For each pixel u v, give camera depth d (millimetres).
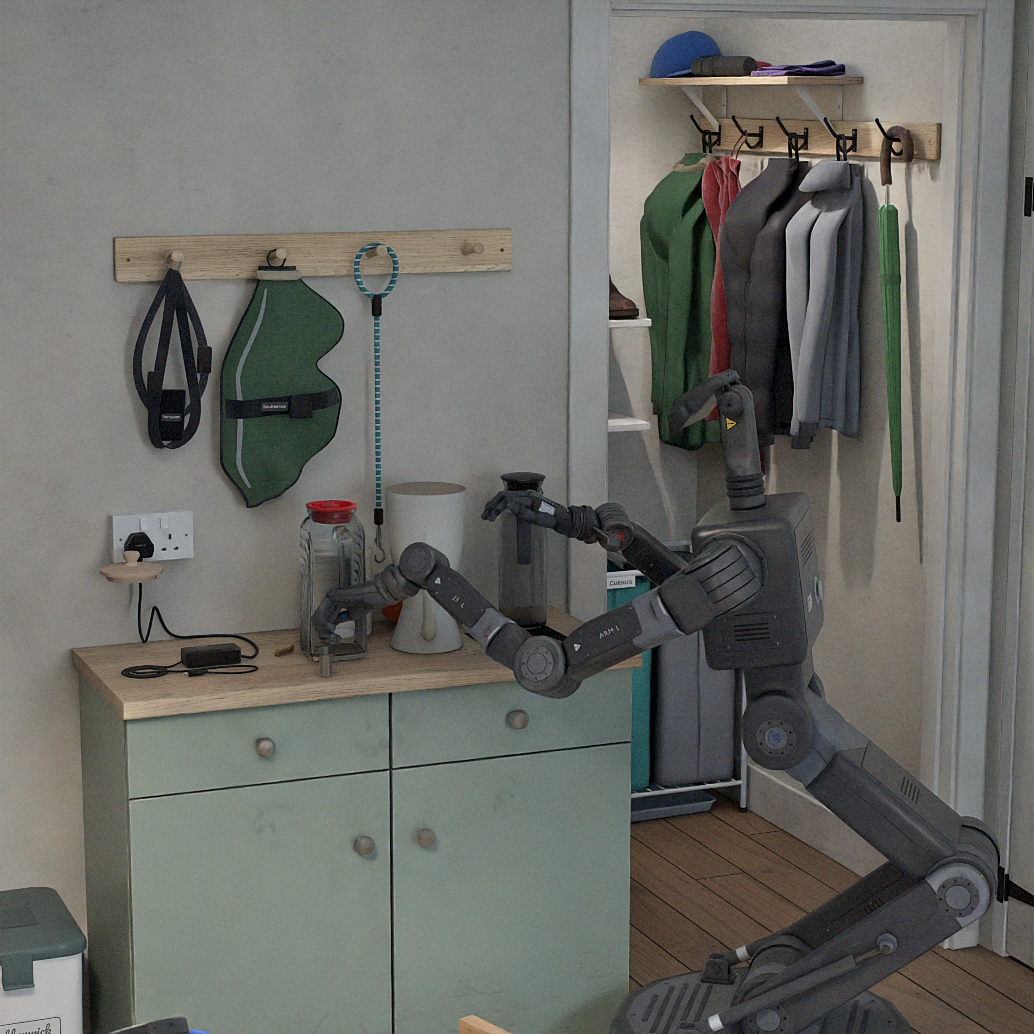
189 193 4135
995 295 4802
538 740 4142
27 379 4080
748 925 5194
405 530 4111
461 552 4167
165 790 3889
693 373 5910
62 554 4156
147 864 3899
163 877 3913
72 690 4205
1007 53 4716
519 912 4186
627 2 4380
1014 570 4864
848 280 5277
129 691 3887
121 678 3973
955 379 4860
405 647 4156
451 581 3875
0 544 4110
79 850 4261
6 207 4016
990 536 4898
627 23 5915
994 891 3788
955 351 4852
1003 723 4940
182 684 3933
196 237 4136
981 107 4722
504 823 4144
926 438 5145
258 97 4154
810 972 3848
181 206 4133
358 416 4328
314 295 4189
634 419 5842
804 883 5470
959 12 4674
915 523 5211
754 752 3829
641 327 6074
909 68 5107
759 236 5419
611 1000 4291
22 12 3972
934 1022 4652
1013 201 4774
